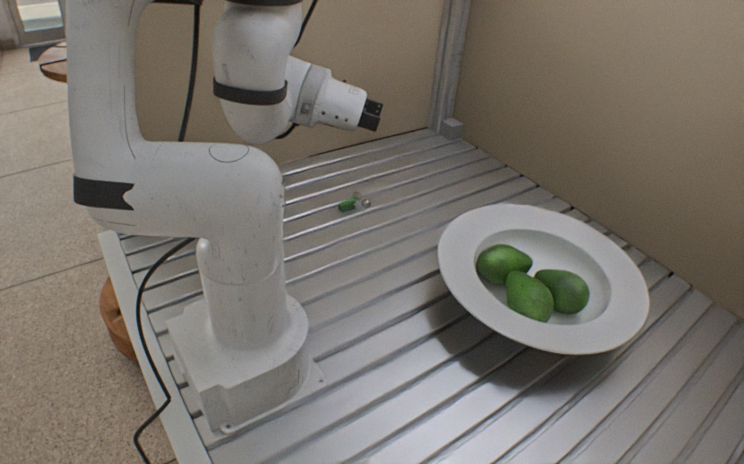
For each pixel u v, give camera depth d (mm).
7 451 1161
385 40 903
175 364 529
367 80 932
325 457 457
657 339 614
